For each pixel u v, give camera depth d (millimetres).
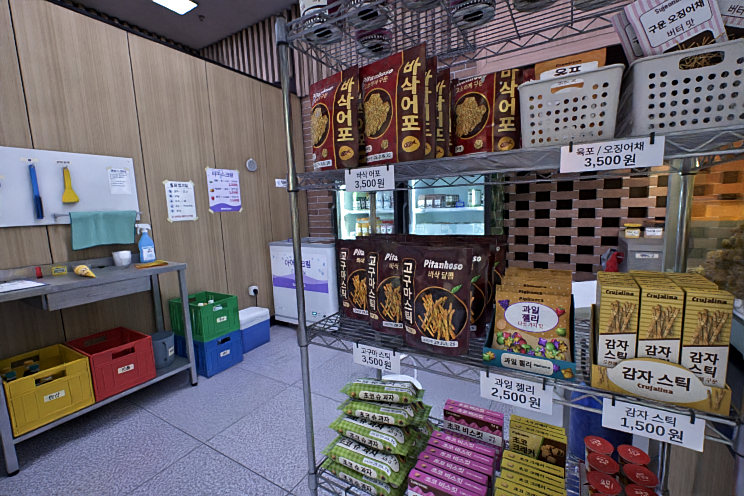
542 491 647
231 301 2462
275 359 2579
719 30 386
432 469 713
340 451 792
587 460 750
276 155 3313
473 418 843
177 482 1434
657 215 2177
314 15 682
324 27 704
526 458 732
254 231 3114
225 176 2832
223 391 2147
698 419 421
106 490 1406
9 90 1736
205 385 2230
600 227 2348
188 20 3617
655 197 2172
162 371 2096
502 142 641
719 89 390
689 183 643
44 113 1854
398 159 615
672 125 432
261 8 3451
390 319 727
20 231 1789
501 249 811
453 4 667
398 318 718
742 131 384
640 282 488
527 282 659
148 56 2294
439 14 2644
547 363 529
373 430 795
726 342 417
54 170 1888
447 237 800
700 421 420
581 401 1070
